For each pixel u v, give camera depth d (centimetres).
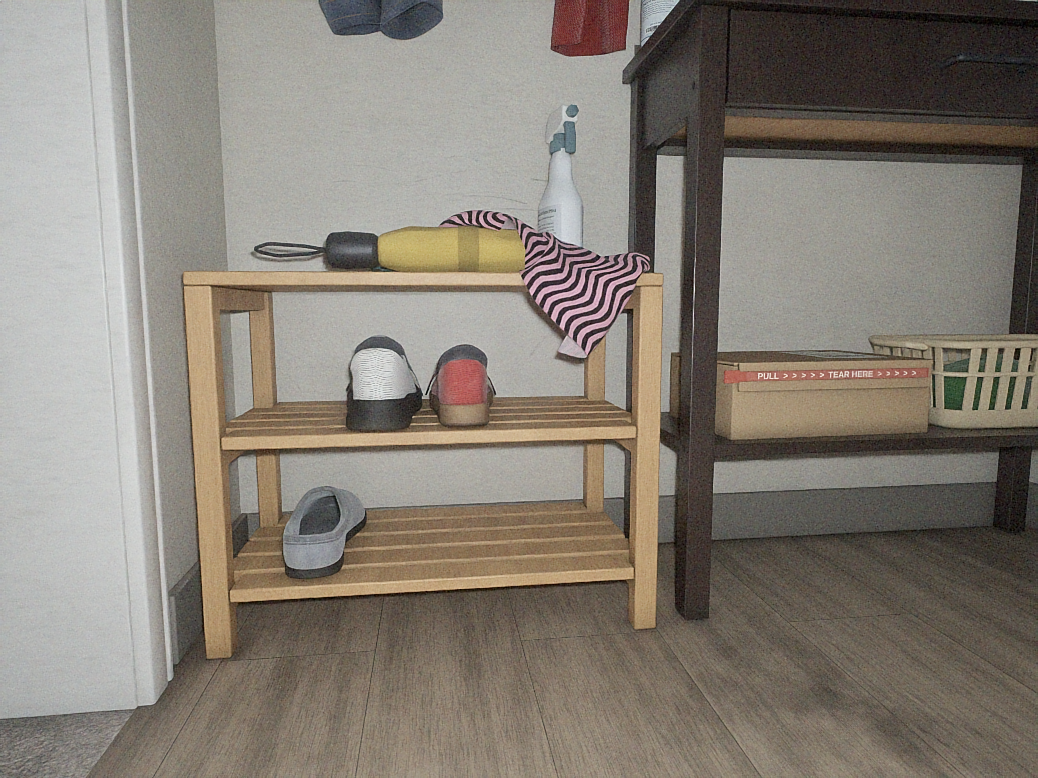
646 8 96.3
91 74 62.2
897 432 92.4
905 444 89.0
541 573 83.0
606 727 65.7
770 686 72.7
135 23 71.9
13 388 63.9
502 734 64.7
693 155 81.6
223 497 76.9
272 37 100.4
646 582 84.9
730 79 80.0
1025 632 84.6
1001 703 69.5
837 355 98.9
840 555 111.0
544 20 105.4
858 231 116.5
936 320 120.4
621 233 110.9
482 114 105.8
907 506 122.6
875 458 122.0
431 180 105.9
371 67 102.8
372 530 99.0
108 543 66.7
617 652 80.0
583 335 76.9
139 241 68.6
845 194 115.4
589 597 95.2
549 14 105.4
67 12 60.9
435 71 104.1
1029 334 113.8
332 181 103.9
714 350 83.6
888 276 118.2
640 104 103.3
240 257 103.4
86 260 63.4
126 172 65.5
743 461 118.5
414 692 71.8
